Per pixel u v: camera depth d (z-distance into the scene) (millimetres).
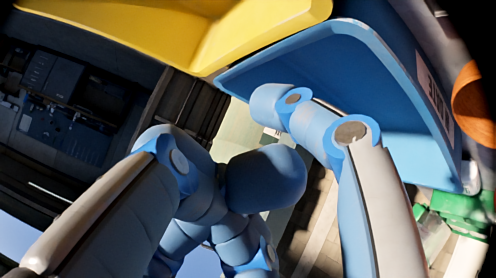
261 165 73
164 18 259
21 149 3907
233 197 78
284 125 95
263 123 107
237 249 85
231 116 1447
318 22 116
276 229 779
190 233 82
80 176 4551
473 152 234
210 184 75
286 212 784
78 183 4550
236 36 198
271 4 153
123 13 238
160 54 270
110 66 3576
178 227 82
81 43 2717
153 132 68
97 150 4603
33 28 2335
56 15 202
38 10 186
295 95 89
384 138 375
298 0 120
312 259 3252
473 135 146
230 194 78
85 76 4083
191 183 65
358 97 325
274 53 175
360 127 59
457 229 486
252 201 76
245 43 177
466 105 142
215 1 242
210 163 78
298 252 3549
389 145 362
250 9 189
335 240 3040
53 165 4279
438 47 137
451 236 1583
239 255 86
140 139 69
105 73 4213
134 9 241
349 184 52
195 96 2915
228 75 259
